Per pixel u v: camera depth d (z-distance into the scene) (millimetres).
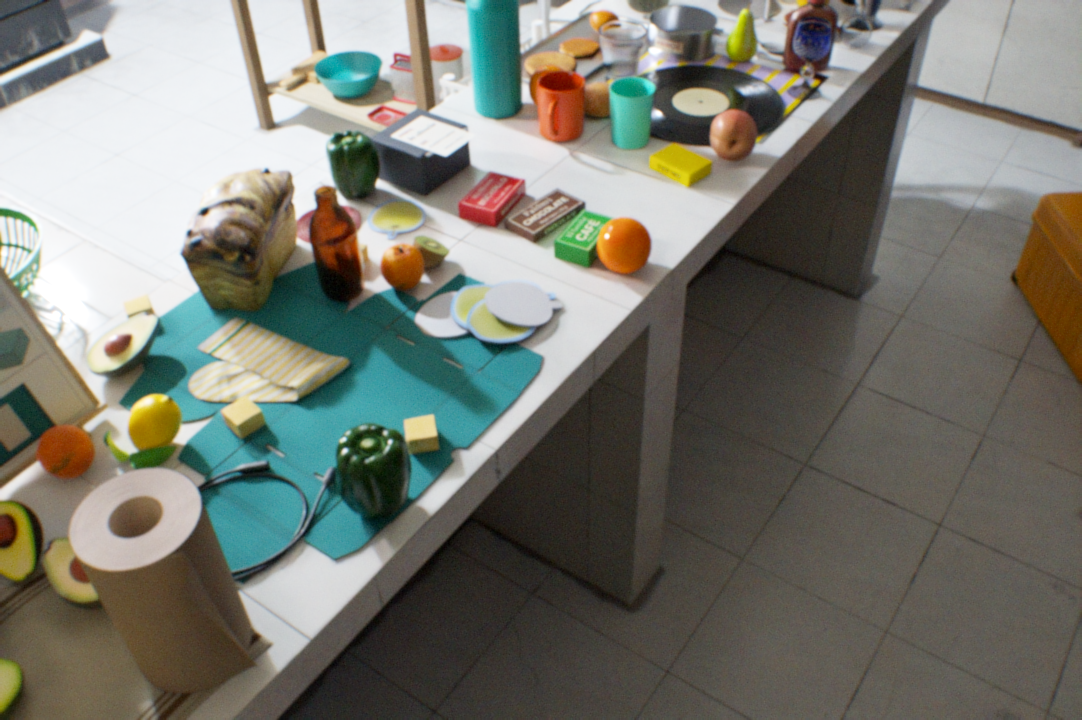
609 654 1980
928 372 2560
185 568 829
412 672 1960
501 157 1651
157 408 1135
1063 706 1862
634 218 1385
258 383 1250
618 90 1650
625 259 1364
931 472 2309
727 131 1574
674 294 1458
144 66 4023
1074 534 2162
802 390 2523
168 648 884
